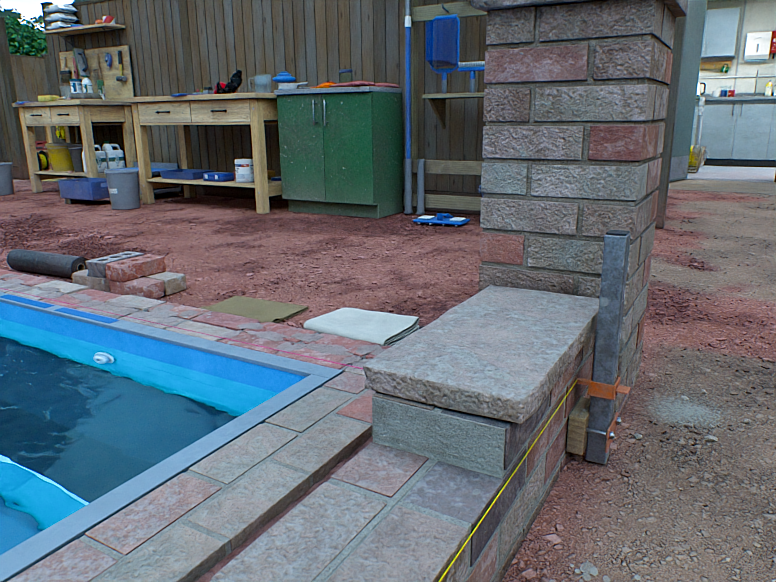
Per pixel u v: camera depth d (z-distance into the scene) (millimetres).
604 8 1201
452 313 1225
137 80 5830
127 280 2446
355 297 2432
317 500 840
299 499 1105
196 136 5618
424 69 4370
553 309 1245
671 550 998
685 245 3328
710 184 6215
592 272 1335
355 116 4138
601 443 1228
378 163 4226
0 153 7659
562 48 1256
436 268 2883
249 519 1008
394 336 1921
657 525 1059
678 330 2022
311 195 4478
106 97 6037
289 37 4867
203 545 947
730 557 981
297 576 701
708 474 1211
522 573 958
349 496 847
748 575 942
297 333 1875
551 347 1040
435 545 747
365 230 3888
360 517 803
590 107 1258
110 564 908
